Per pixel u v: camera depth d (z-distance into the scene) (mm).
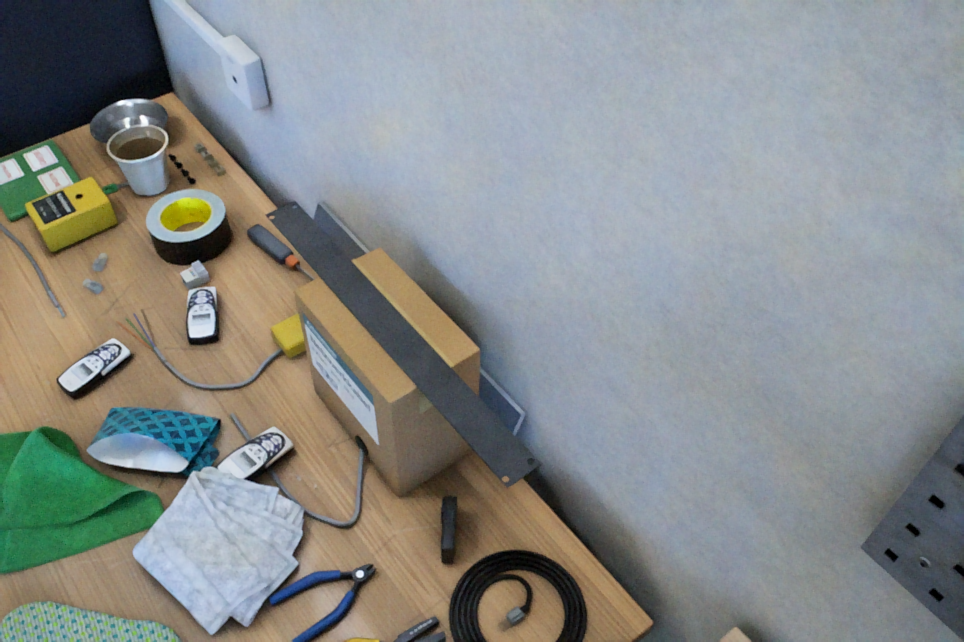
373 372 919
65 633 922
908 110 453
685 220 641
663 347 740
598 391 868
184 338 1200
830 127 499
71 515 1011
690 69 566
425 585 975
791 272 578
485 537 1015
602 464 935
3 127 1500
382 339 946
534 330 918
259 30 1157
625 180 676
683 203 634
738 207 590
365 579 969
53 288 1255
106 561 982
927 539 565
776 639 811
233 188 1407
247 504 999
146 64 1599
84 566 978
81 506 1022
